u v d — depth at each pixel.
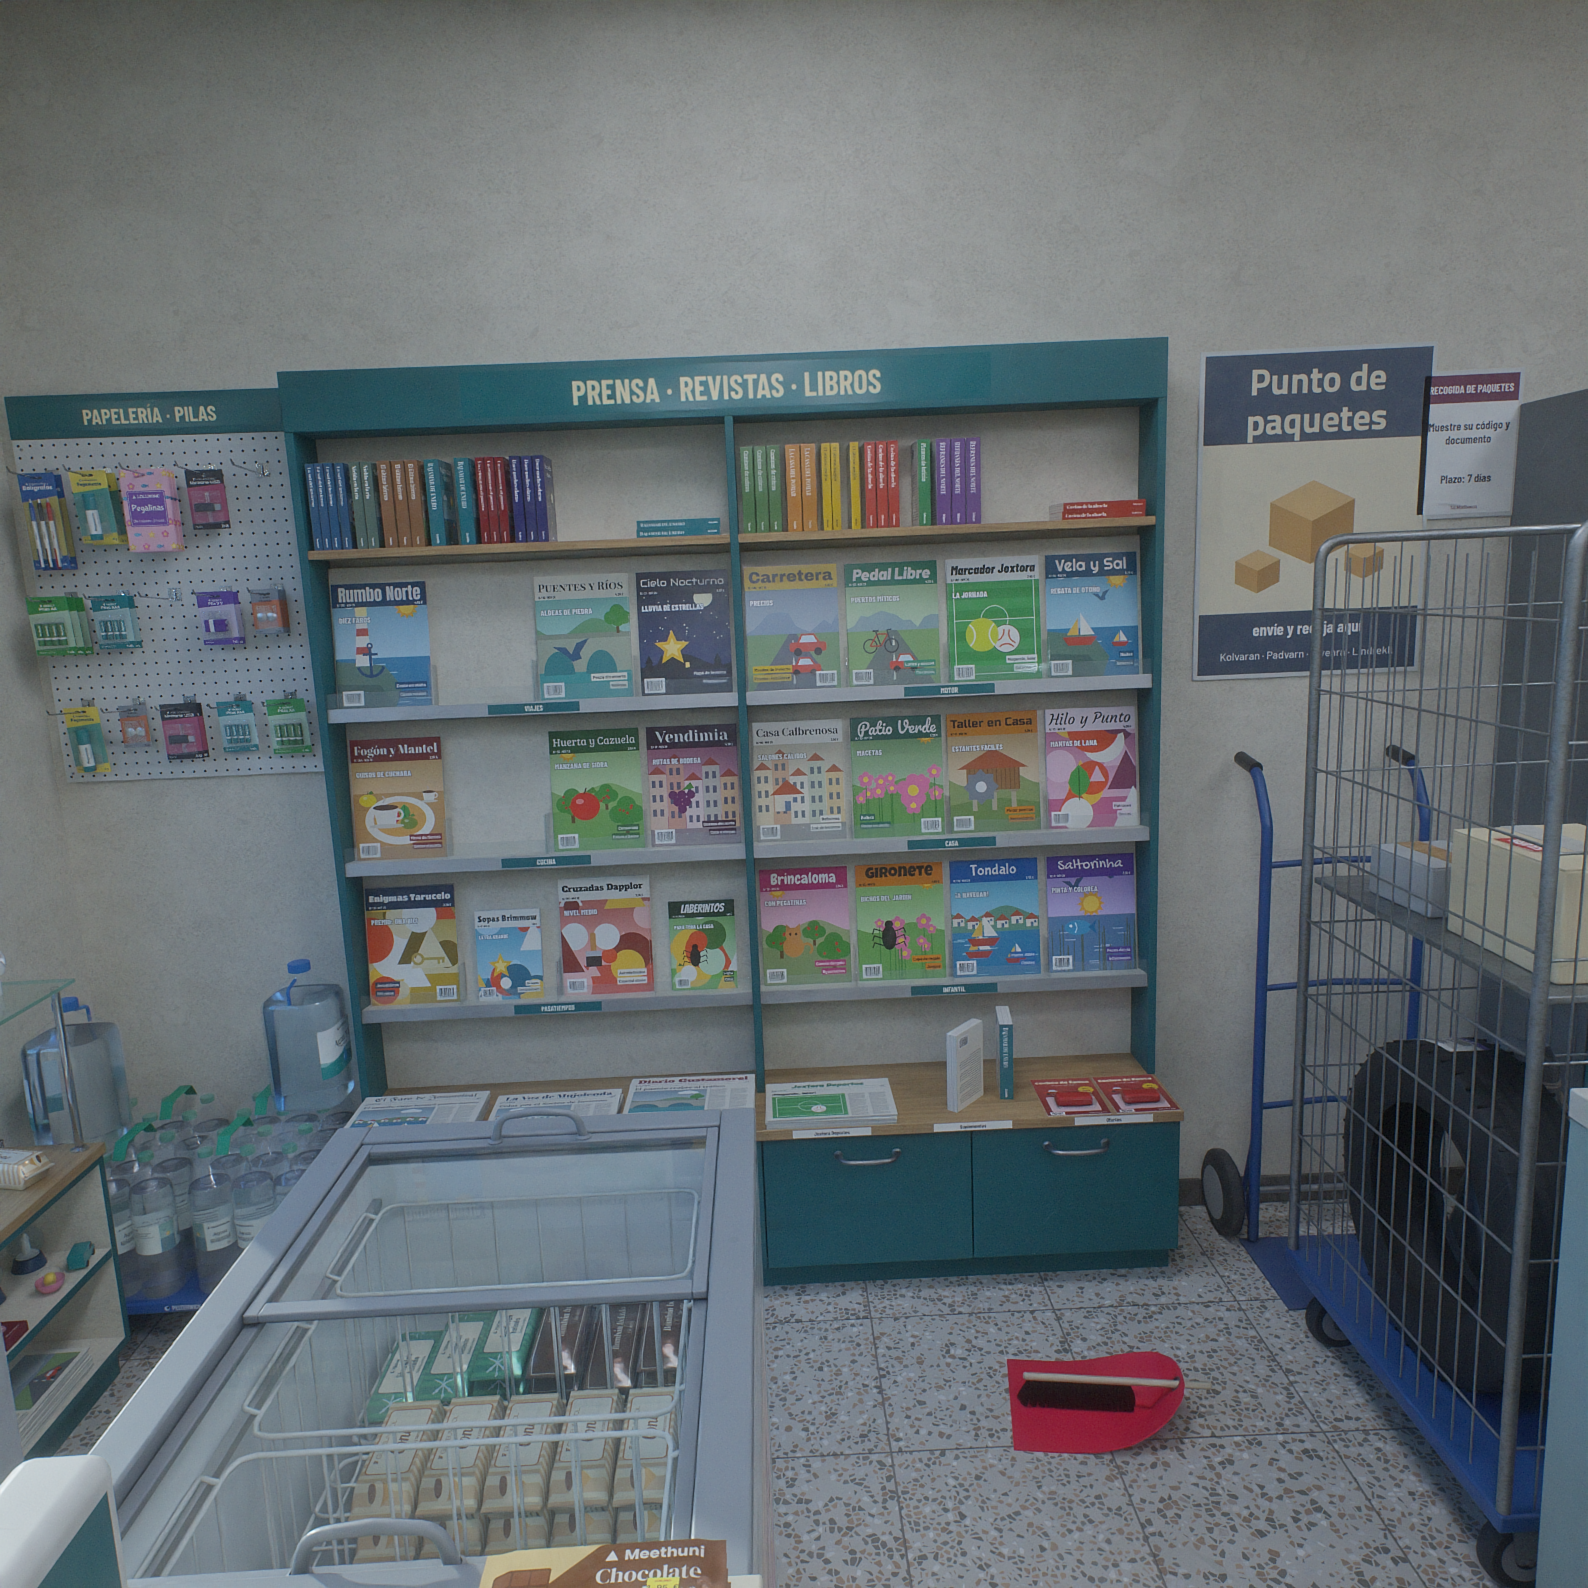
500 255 2.549
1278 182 2.557
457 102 2.493
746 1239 1.346
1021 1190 2.629
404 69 2.480
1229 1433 2.213
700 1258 1.319
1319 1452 2.160
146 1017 2.846
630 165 2.522
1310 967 2.887
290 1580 0.912
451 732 2.696
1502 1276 1.831
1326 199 2.566
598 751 2.691
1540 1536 1.671
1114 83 2.514
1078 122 2.526
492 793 2.706
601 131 2.509
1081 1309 2.593
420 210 2.530
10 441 2.598
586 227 2.543
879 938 2.776
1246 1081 2.938
